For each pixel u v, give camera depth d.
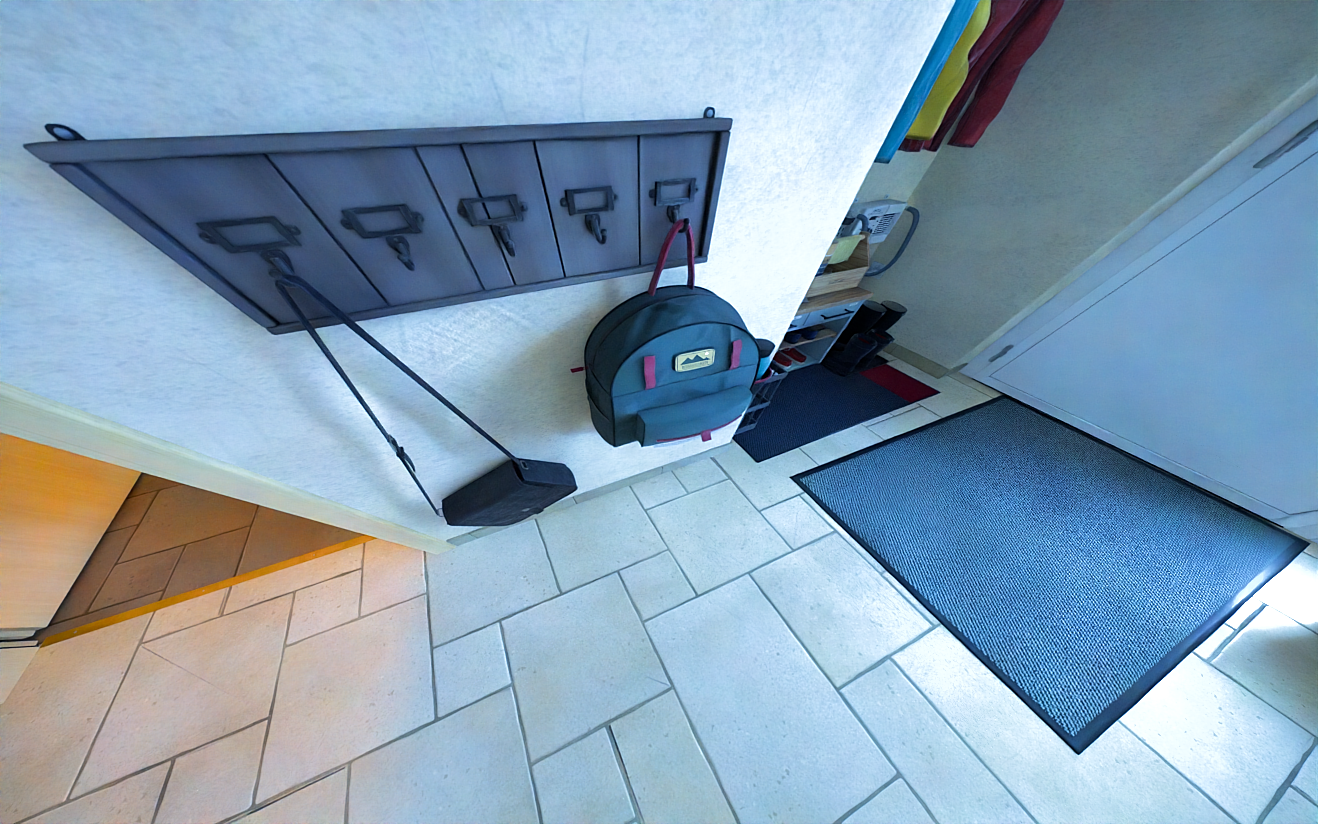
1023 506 1.134
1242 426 1.053
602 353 0.479
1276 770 0.693
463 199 0.317
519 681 0.813
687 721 0.758
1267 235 0.899
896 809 0.661
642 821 0.654
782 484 1.215
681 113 0.344
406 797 0.679
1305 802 0.661
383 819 0.659
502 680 0.815
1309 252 0.863
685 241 0.452
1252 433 1.043
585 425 0.773
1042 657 0.831
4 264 0.256
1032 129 1.086
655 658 0.843
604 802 0.672
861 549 1.039
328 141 0.253
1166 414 1.172
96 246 0.266
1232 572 0.972
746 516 1.125
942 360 1.607
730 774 0.698
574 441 0.814
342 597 0.955
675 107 0.337
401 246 0.327
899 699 0.781
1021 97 1.078
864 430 1.406
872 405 1.509
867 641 0.864
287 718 0.769
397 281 0.356
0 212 0.236
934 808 0.661
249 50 0.222
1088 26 0.928
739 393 0.578
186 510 1.165
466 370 0.510
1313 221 0.844
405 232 0.321
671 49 0.301
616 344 0.465
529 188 0.333
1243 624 0.883
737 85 0.342
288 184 0.269
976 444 1.336
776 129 0.393
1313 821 0.644
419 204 0.310
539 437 0.740
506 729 0.751
